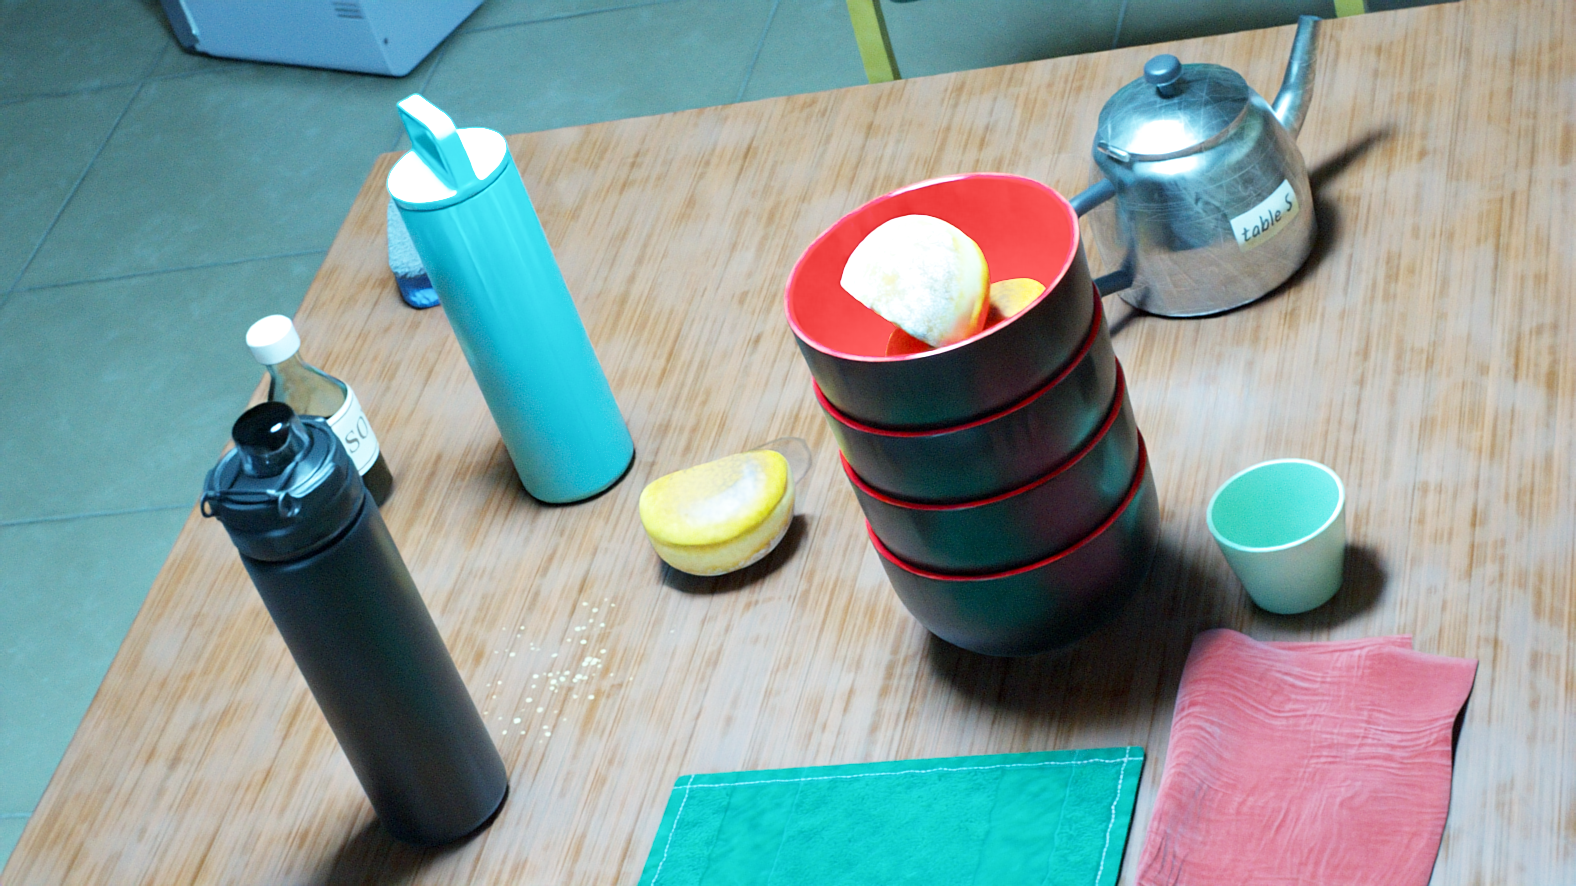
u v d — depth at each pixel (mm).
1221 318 1892
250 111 4084
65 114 4231
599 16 4005
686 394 1994
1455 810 1538
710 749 1731
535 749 1774
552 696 1805
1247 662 1639
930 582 1645
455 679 1702
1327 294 1880
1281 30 2114
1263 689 1629
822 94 2224
